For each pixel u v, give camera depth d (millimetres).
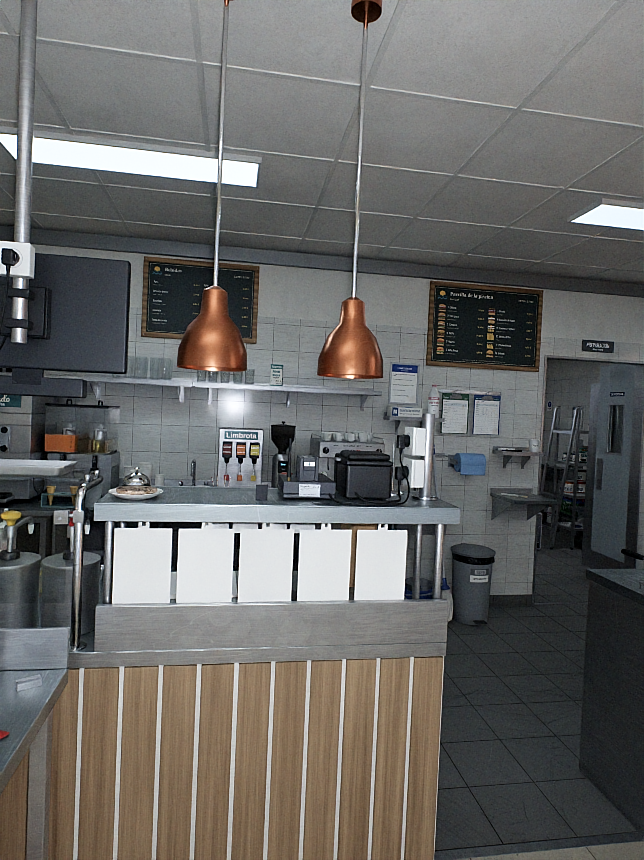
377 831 1543
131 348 3919
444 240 3656
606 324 4537
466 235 3536
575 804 2186
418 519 1481
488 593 4062
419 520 1481
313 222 3418
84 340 1521
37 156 2598
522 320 4396
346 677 1515
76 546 1407
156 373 3953
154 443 3965
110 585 1436
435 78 1907
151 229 3694
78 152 2537
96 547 3918
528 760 2455
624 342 4568
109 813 1420
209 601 1471
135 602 1439
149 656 1423
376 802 1540
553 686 3151
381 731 1536
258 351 4069
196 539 1459
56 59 1893
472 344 4332
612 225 3171
